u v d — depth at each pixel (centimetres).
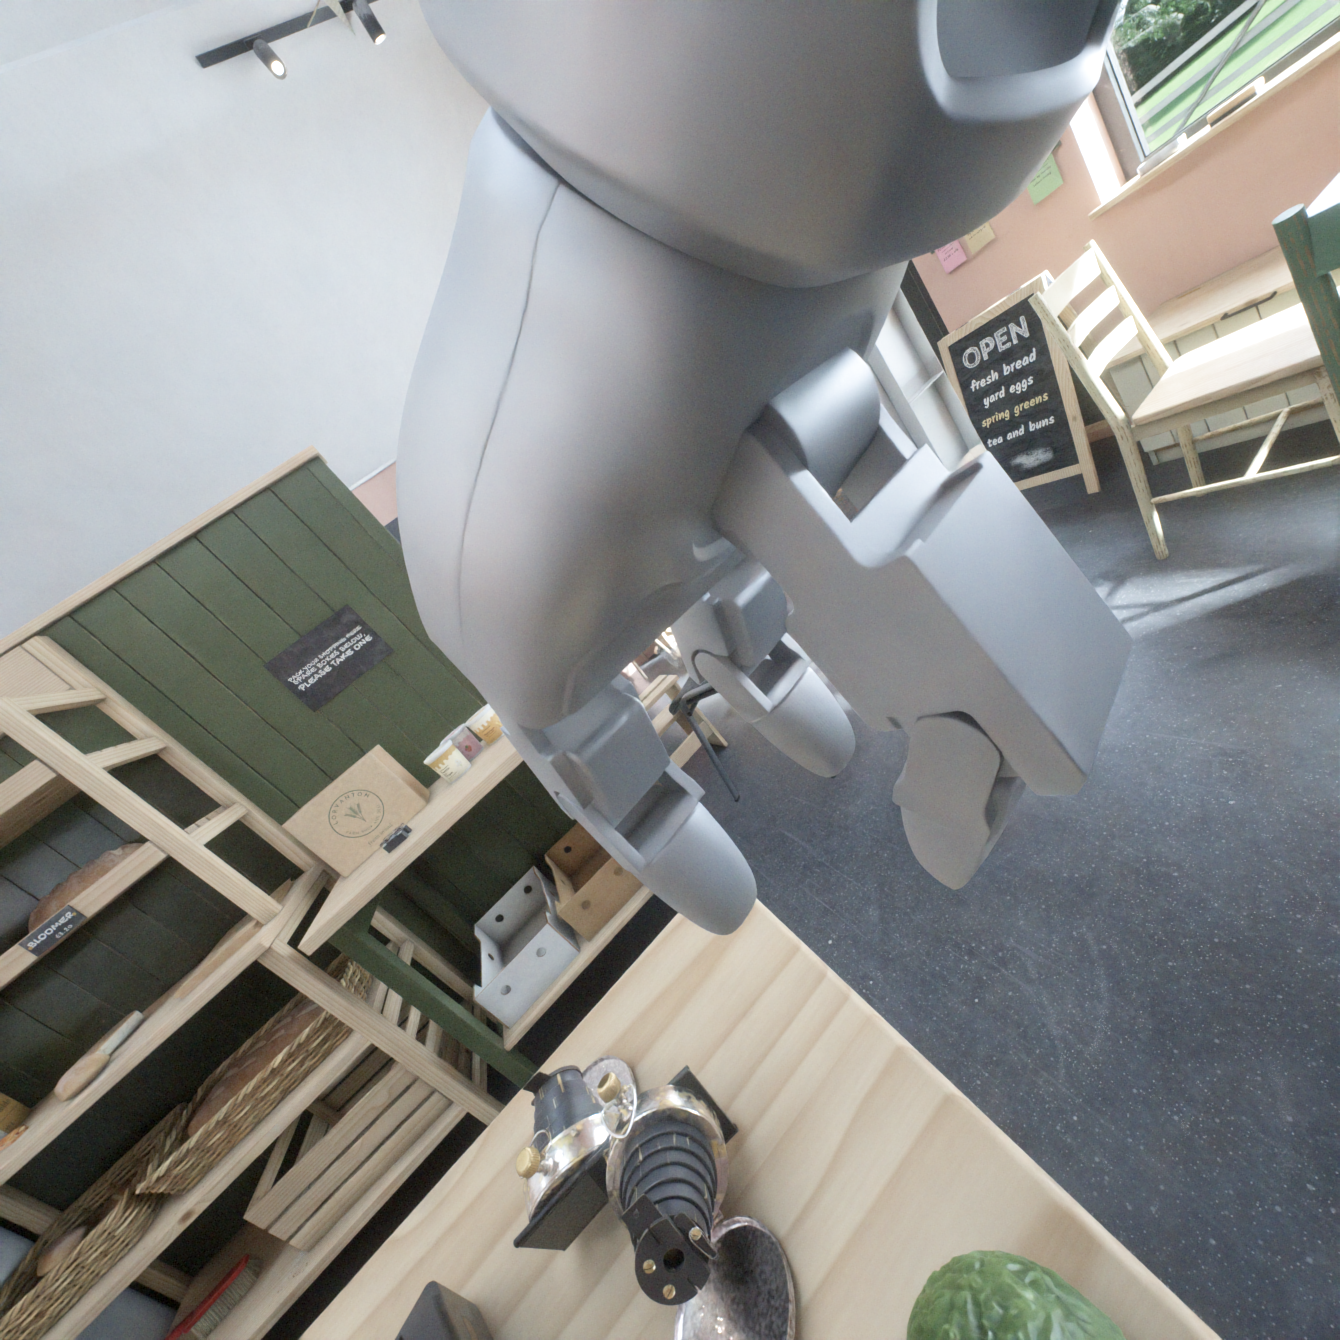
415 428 5.8
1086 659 6.3
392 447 382.4
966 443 135.8
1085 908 94.5
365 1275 33.2
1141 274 190.5
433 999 128.1
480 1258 29.0
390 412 365.6
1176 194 171.6
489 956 177.3
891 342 124.7
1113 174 187.1
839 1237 20.2
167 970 148.0
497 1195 31.6
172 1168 119.4
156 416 279.2
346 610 162.9
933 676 6.2
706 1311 20.8
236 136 238.4
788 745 15.6
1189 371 134.7
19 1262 133.6
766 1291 20.0
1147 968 82.5
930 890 116.7
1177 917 85.1
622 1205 22.1
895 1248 19.0
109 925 143.1
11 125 193.1
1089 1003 83.7
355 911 118.7
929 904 114.2
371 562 165.4
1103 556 169.9
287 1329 135.5
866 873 131.4
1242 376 116.4
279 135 247.6
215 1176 119.7
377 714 167.3
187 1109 138.5
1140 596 145.7
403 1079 134.2
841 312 5.3
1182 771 102.3
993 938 100.4
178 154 229.9
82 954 141.2
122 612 143.7
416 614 170.6
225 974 114.8
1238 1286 56.9
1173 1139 67.6
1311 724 94.4
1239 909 81.0
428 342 5.4
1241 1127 64.9
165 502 305.7
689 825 12.7
